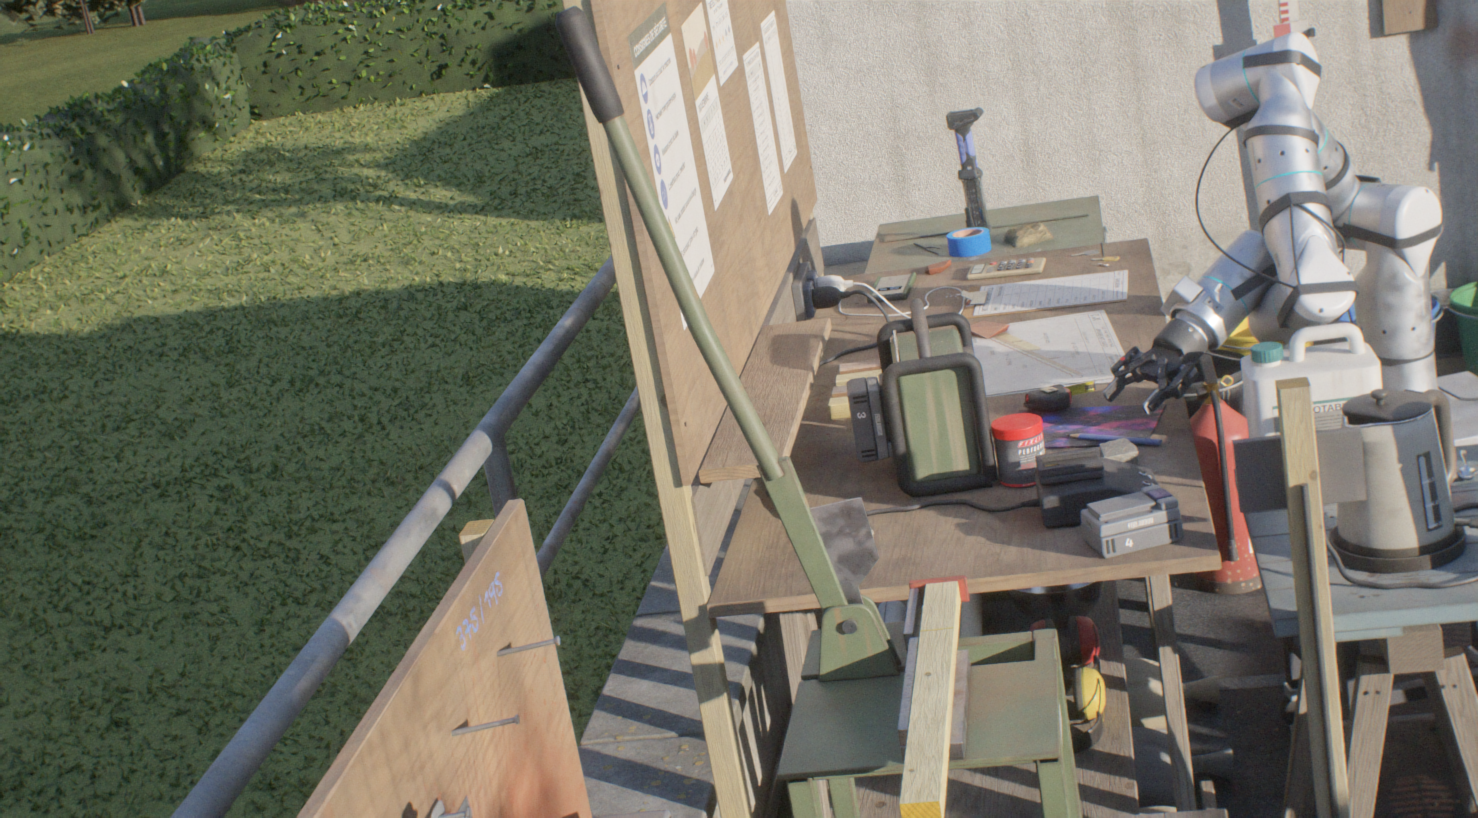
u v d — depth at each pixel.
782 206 3.885
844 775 2.274
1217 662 4.221
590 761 3.171
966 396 3.040
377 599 2.472
